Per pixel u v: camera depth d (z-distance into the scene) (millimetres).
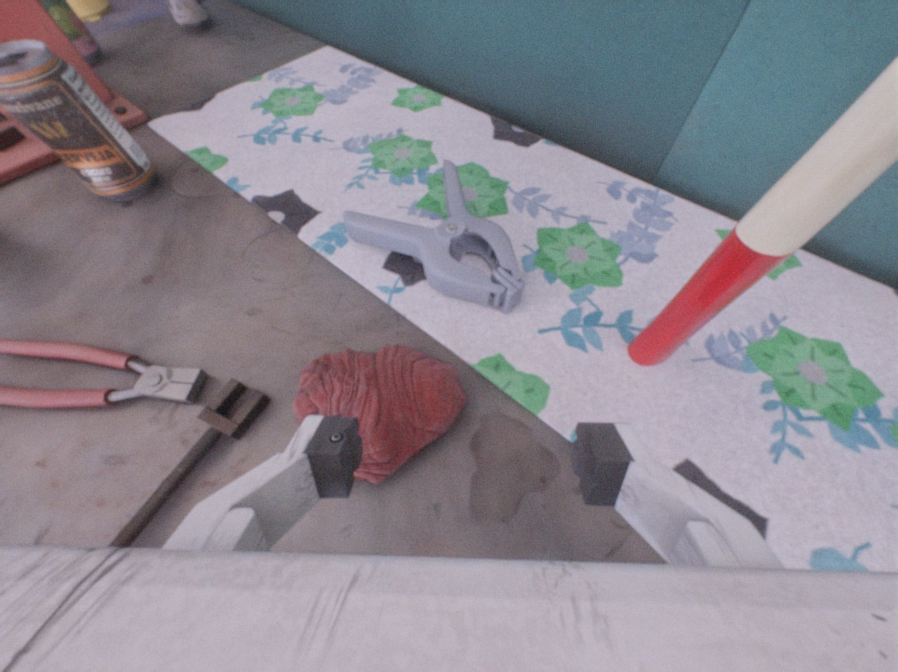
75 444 248
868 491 225
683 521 77
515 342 282
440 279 282
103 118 329
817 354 274
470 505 226
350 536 218
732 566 63
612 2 320
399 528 220
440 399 235
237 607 51
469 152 411
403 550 214
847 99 269
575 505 226
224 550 66
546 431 250
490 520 222
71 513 226
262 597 52
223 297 312
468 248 322
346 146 418
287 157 408
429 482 233
